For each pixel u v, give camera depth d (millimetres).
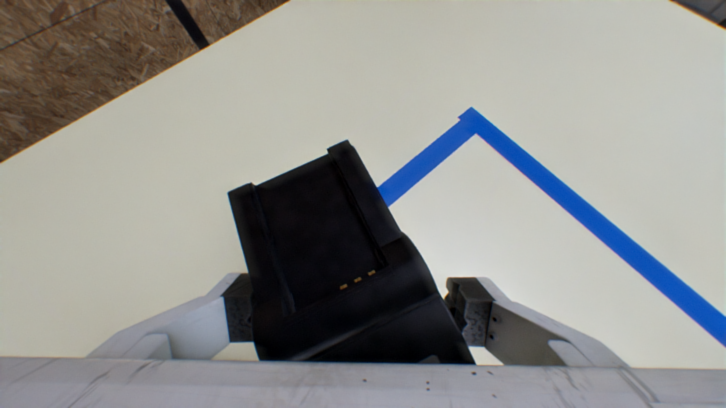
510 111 274
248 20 857
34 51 600
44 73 638
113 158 265
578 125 266
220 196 248
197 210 244
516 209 237
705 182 242
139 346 56
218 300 75
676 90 278
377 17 325
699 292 211
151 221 241
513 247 226
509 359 74
